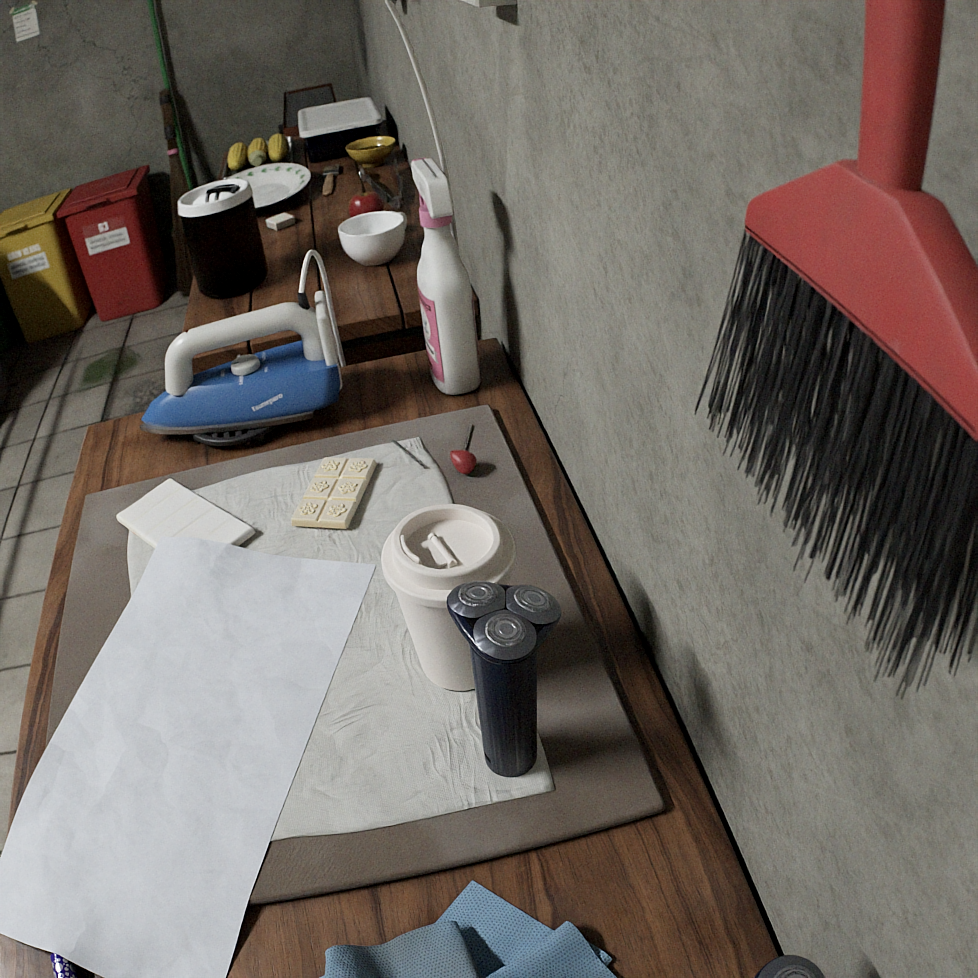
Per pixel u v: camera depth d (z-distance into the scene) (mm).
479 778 584
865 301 190
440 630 585
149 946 493
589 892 518
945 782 279
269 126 3087
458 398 970
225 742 622
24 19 2491
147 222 2939
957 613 195
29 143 2837
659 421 548
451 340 924
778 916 474
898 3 143
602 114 507
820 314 221
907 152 165
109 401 2567
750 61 309
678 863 527
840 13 236
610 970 473
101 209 2750
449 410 953
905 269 170
